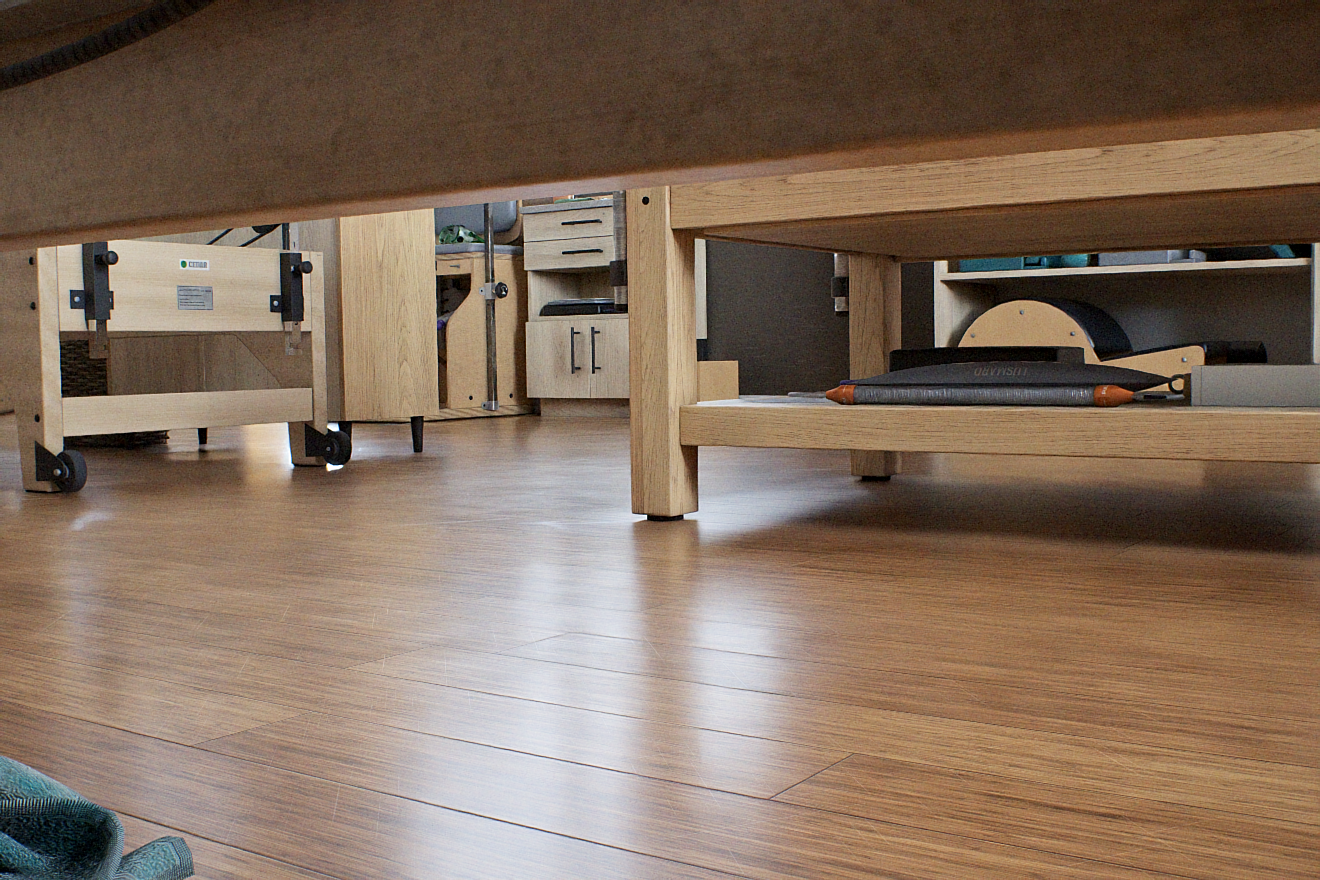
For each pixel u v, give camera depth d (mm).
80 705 949
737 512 2045
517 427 4527
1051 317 3994
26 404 2512
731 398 4936
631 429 1961
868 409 1776
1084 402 1684
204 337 3460
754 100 422
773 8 417
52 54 489
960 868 629
